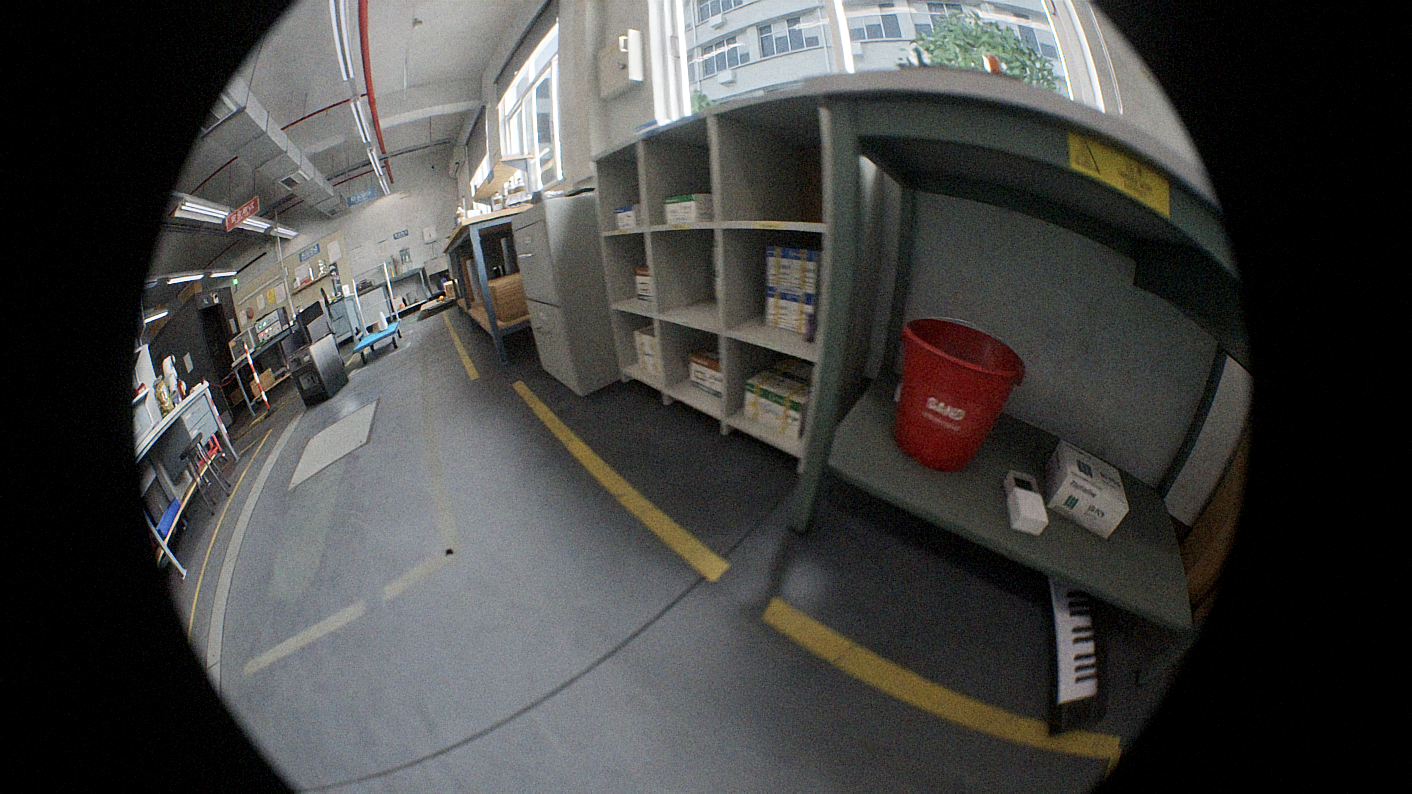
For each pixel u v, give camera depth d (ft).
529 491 2.524
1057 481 1.094
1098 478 0.846
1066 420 1.548
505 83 5.790
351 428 3.518
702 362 3.275
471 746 0.720
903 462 1.733
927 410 1.534
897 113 0.710
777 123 1.830
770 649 1.380
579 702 1.118
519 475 2.700
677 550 2.019
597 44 3.083
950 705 0.785
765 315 2.854
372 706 0.623
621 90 3.373
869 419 2.152
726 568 1.878
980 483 1.450
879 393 2.446
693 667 1.327
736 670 1.295
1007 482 1.348
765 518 2.204
